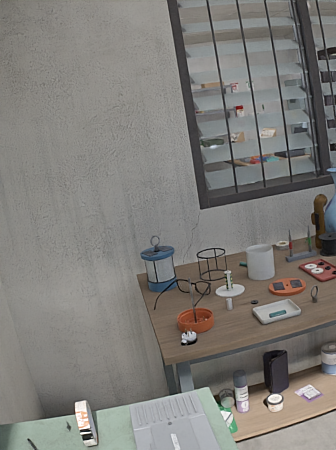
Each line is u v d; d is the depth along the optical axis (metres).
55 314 1.812
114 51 1.645
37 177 1.689
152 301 1.522
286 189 1.888
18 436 1.015
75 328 1.841
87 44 1.620
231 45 1.823
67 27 1.591
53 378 1.870
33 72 1.604
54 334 1.829
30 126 1.644
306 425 1.898
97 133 1.699
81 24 1.599
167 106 1.727
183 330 1.263
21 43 1.570
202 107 1.793
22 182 1.682
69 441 0.988
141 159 1.751
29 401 1.695
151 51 1.670
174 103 1.729
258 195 1.870
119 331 1.879
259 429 1.674
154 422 0.965
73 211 1.742
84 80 1.647
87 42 1.618
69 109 1.660
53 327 1.822
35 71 1.604
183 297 1.515
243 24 1.762
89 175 1.726
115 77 1.667
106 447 0.956
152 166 1.764
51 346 1.838
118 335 1.882
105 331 1.868
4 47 1.560
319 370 1.994
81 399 1.915
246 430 1.684
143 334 1.902
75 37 1.605
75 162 1.705
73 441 0.987
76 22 1.593
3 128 1.625
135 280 1.846
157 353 1.933
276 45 1.816
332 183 1.924
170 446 0.871
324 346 1.974
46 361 1.847
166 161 1.770
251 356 2.027
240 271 1.661
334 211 1.756
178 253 1.856
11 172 1.666
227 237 1.882
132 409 1.027
